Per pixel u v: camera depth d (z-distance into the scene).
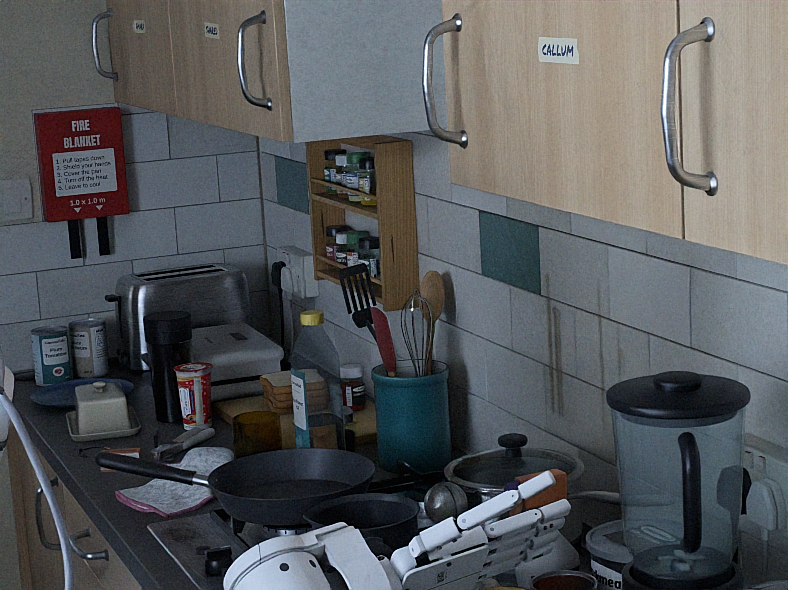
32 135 3.439
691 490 1.624
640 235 2.139
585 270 2.290
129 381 3.366
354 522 2.184
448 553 1.407
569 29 1.606
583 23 1.579
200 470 2.643
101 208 3.462
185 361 3.019
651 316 2.138
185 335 3.010
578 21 1.588
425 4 2.517
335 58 2.477
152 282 3.373
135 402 3.197
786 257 1.321
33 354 3.371
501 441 2.169
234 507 2.314
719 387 1.719
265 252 3.668
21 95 3.418
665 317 2.106
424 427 2.635
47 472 3.182
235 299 3.436
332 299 3.283
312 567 1.381
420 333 2.877
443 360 2.797
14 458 3.512
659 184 1.487
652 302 2.131
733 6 1.346
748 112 1.345
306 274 3.336
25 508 3.515
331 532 1.410
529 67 1.694
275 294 3.630
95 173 3.445
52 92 3.440
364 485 2.335
